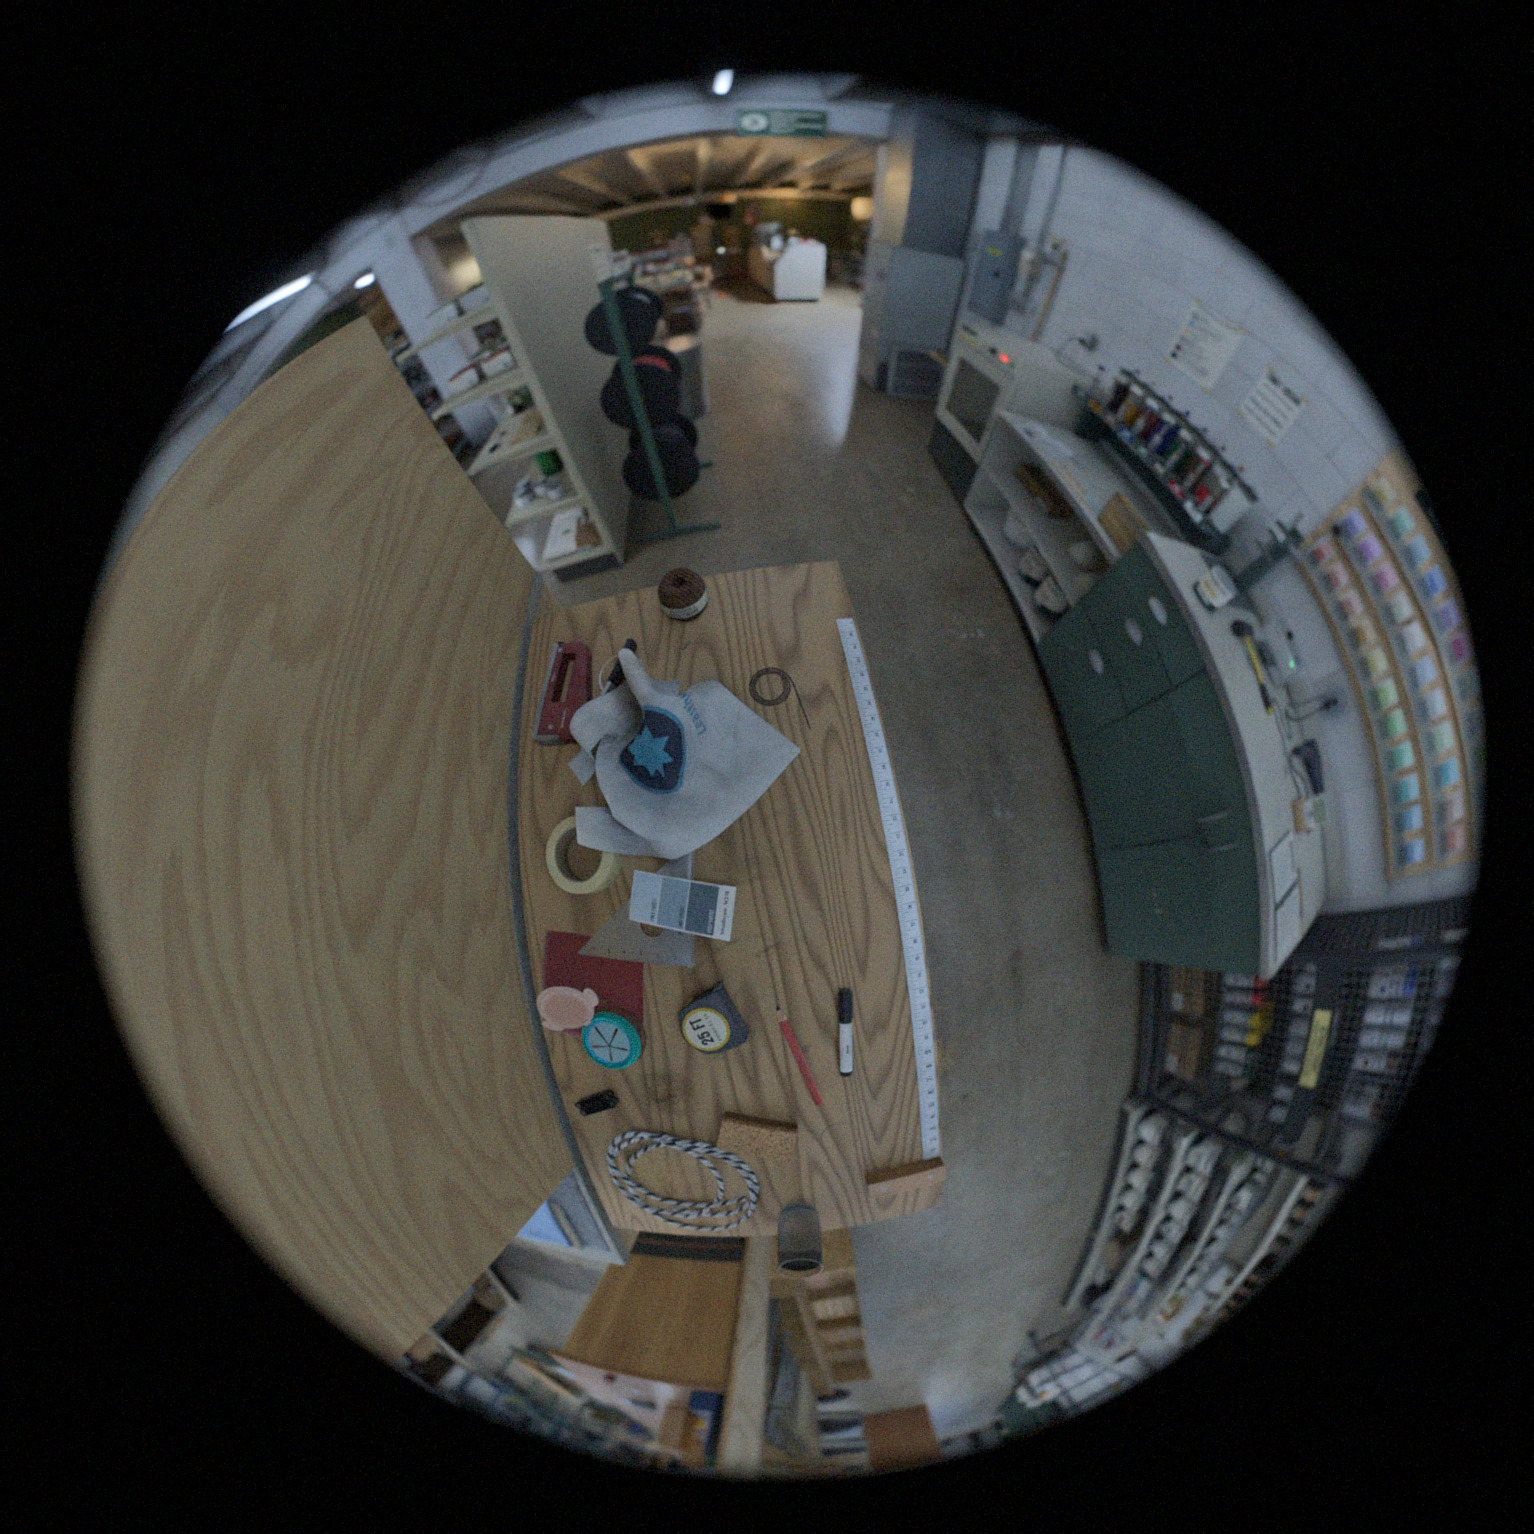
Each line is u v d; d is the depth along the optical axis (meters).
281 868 0.156
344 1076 0.144
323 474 0.146
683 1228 0.378
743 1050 0.476
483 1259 0.131
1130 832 1.091
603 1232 0.363
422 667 0.383
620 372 0.942
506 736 0.586
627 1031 0.425
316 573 0.186
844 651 0.615
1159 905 0.929
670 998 0.496
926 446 2.047
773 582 0.655
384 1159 0.127
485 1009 0.394
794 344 2.673
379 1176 0.107
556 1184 0.342
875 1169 0.414
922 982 0.491
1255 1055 0.477
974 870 1.393
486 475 2.187
